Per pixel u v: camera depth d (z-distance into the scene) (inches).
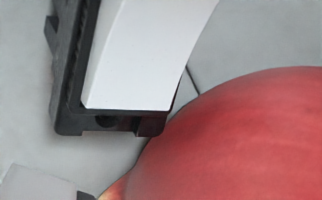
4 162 7.96
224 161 6.47
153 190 6.98
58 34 6.57
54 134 7.94
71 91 6.31
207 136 6.69
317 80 6.74
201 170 6.57
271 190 6.22
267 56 8.14
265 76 6.99
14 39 7.20
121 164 8.41
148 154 7.34
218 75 8.10
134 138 8.26
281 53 8.17
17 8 7.04
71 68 6.30
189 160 6.70
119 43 5.90
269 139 6.37
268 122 6.46
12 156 7.95
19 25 7.14
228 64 8.06
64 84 6.38
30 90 7.56
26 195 2.53
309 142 6.27
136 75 6.19
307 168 6.19
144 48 6.00
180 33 5.95
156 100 6.43
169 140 7.06
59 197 2.61
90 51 6.14
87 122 6.78
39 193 2.58
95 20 5.99
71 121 6.60
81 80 6.26
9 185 2.55
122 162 8.40
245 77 7.16
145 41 5.94
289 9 7.88
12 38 7.19
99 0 5.90
